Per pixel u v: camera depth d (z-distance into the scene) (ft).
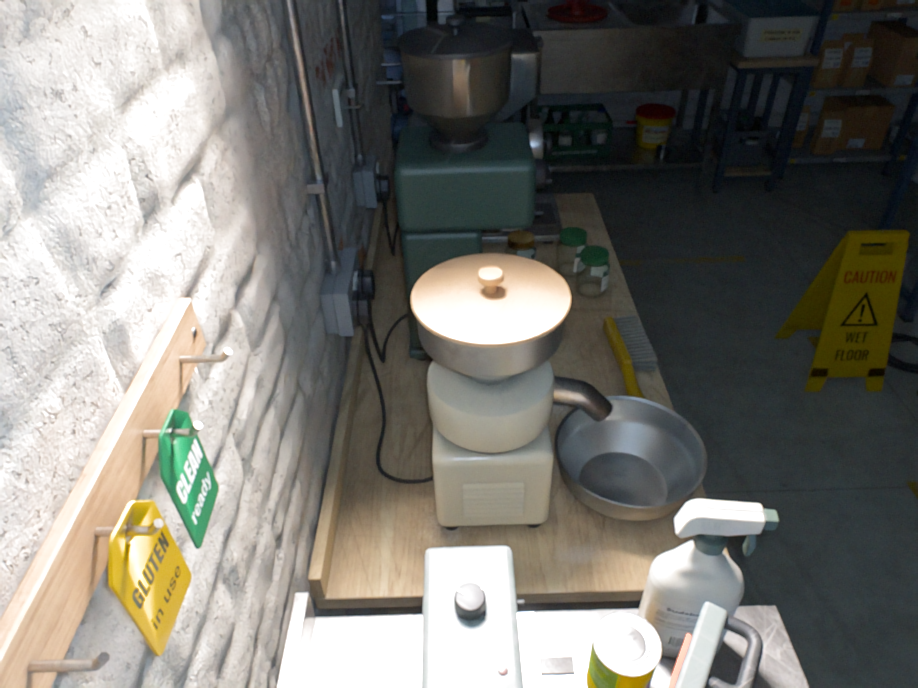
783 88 13.047
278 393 2.796
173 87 1.856
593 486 3.667
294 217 3.140
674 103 13.197
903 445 7.485
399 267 5.504
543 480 3.197
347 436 3.904
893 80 11.714
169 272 1.761
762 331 9.159
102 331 1.472
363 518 3.554
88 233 1.394
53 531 1.214
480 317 2.723
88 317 1.397
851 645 5.737
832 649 5.714
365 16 5.943
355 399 4.225
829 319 7.806
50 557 1.172
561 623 2.929
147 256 1.666
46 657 1.144
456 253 4.016
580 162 12.084
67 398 1.332
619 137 12.944
